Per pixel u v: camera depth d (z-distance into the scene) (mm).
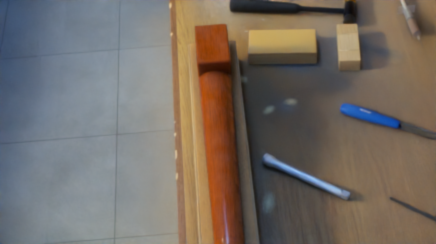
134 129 2848
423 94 1587
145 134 2830
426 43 1679
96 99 2954
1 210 2653
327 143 1521
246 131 1489
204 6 1797
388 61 1652
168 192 2659
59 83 3020
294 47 1655
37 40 3183
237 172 1400
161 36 3154
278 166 1476
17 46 3167
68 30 3210
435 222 1392
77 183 2707
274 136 1540
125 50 3115
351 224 1400
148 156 2764
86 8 3291
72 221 2607
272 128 1553
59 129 2869
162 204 2629
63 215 2624
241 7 1759
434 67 1633
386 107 1570
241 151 1452
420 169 1468
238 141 1468
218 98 1502
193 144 1539
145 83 2992
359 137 1526
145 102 2930
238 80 1573
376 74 1630
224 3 1800
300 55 1649
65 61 3095
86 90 2987
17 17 3280
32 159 2787
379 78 1622
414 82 1609
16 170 2759
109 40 3157
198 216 1370
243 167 1428
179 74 1663
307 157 1502
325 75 1636
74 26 3223
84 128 2865
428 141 1509
